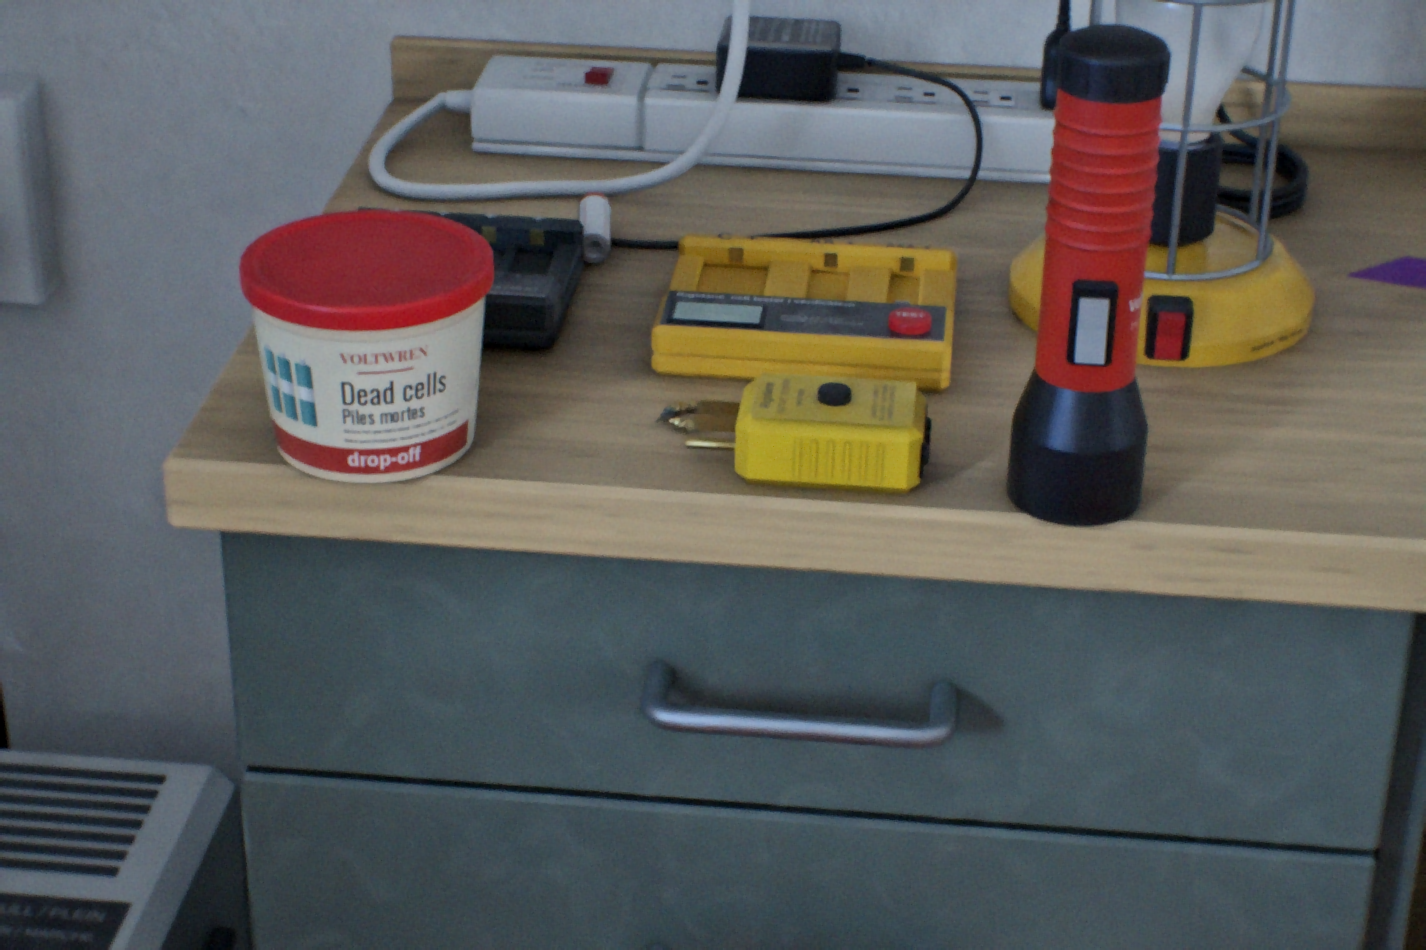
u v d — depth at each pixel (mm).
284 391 975
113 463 1479
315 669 1064
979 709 1040
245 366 1071
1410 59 1295
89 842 1406
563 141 1274
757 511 981
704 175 1261
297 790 1093
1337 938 1072
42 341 1448
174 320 1433
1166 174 1094
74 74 1373
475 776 1080
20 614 1533
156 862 1392
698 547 991
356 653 1059
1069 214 920
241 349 1085
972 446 1020
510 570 1033
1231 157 1284
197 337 1437
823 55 1246
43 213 1393
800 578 1021
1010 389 1064
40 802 1435
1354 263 1182
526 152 1278
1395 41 1292
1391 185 1265
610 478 992
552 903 1106
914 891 1084
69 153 1394
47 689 1555
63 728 1567
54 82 1377
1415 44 1291
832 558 987
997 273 1165
